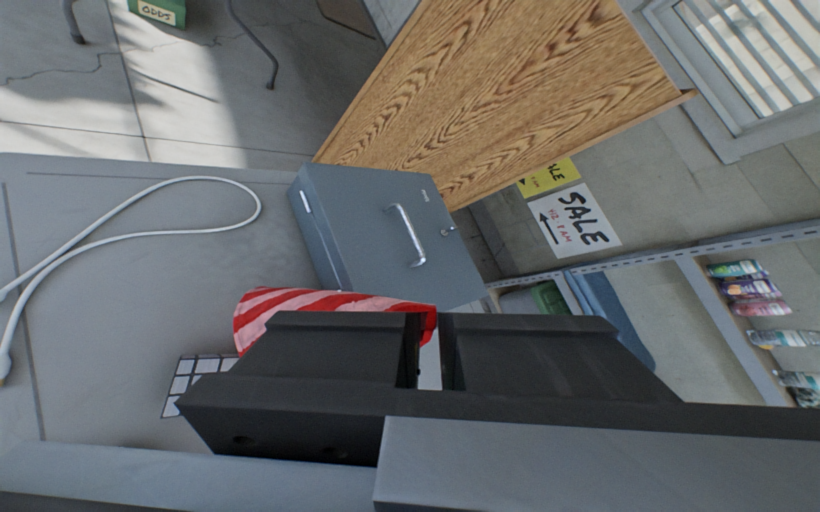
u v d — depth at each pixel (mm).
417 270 387
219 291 326
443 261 424
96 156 916
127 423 247
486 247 1939
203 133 1146
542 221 1591
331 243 341
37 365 233
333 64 1809
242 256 355
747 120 1053
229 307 325
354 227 357
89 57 1023
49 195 278
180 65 1211
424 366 438
